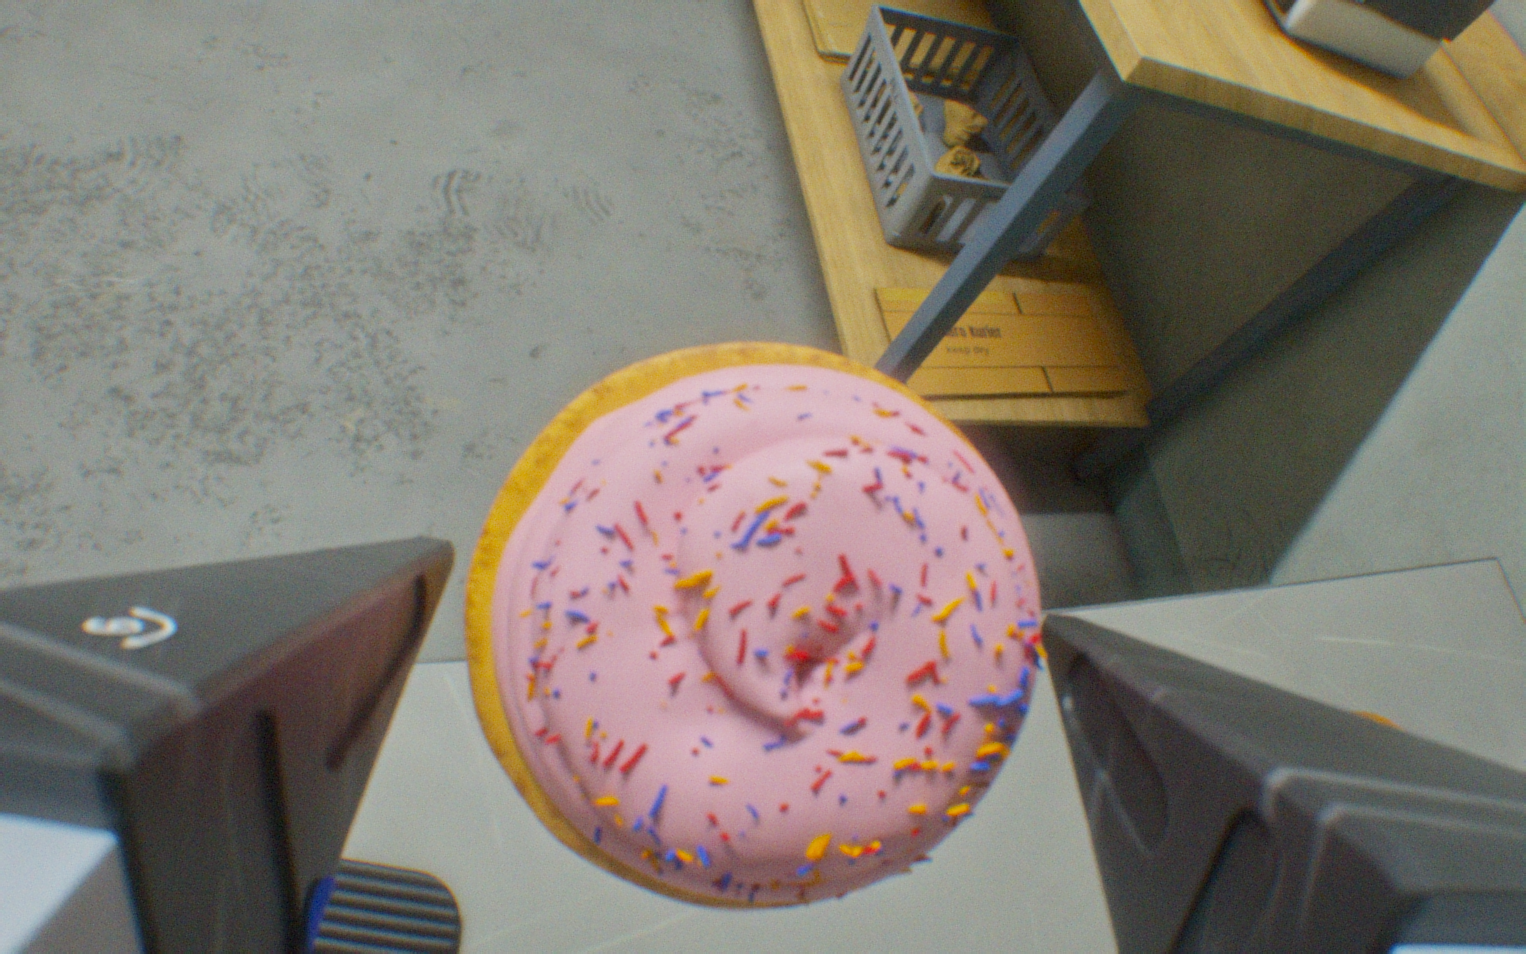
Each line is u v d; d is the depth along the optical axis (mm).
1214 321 1425
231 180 1368
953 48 1585
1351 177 1173
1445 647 474
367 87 1542
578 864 287
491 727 95
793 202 1743
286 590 68
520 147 1590
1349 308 1189
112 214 1272
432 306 1388
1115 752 82
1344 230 1190
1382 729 69
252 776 54
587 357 1438
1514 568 978
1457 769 60
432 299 1394
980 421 1359
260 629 58
